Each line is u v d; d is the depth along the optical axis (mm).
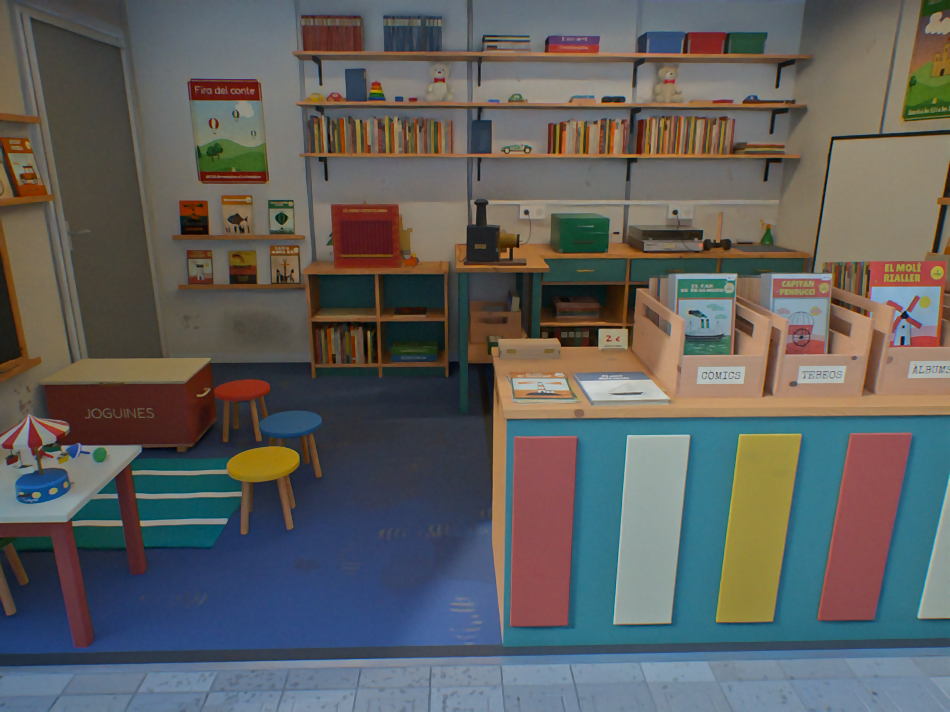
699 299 1920
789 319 1936
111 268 3855
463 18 4122
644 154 4159
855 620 1986
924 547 1920
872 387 1872
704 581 1930
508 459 1799
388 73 4199
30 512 1819
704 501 1854
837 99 3813
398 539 2531
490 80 4230
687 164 4416
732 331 1935
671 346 1852
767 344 1793
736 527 1870
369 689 1816
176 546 2469
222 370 4537
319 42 3955
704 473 1829
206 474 3033
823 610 1960
